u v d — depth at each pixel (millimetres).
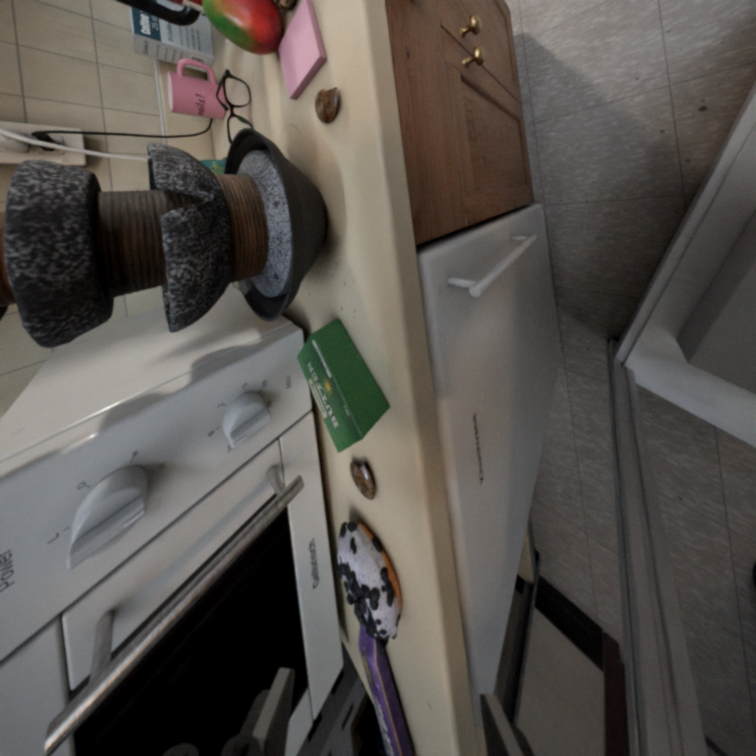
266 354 276
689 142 614
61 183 140
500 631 302
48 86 456
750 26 541
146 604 193
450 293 290
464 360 300
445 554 217
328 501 332
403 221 218
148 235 167
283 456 279
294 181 198
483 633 271
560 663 784
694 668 684
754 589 601
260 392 268
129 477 184
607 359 691
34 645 156
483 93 509
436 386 261
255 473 257
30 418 207
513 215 552
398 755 233
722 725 656
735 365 454
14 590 153
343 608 327
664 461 692
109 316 169
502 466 356
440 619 205
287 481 280
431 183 306
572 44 758
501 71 626
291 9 292
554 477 895
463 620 261
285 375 289
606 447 781
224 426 234
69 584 168
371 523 263
